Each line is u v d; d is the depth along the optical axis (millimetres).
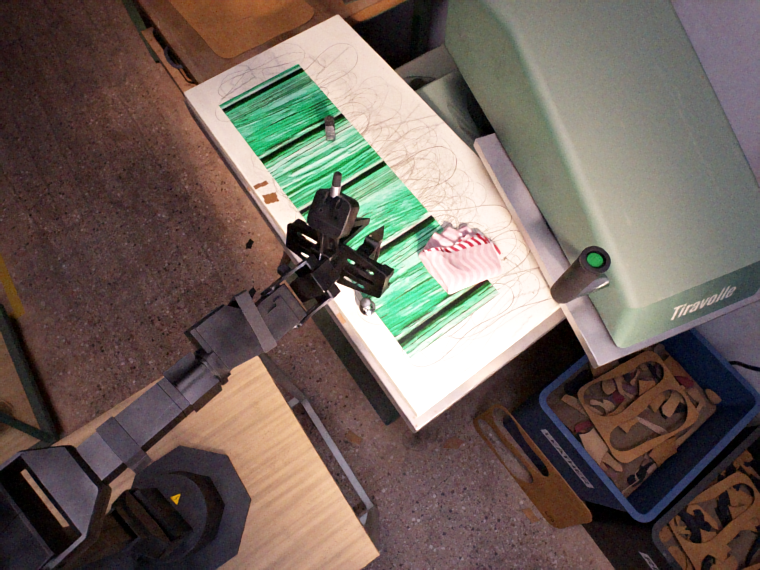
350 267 598
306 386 1773
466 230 909
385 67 1074
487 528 1593
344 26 1124
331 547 762
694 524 1251
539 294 868
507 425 1662
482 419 1655
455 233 900
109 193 2090
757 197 721
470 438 1703
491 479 1651
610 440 1270
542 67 723
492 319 850
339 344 1748
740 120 930
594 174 703
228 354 481
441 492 1636
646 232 695
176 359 1811
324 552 759
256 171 968
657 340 759
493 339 836
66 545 386
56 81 2340
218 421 837
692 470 1141
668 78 740
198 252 1981
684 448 1273
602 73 731
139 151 2176
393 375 812
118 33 2464
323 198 525
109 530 554
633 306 681
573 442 1168
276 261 1966
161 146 2186
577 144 708
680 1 900
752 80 870
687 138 726
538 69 724
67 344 1832
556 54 729
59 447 412
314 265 548
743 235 709
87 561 505
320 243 548
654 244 694
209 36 1243
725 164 725
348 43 1103
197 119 1069
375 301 861
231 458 813
